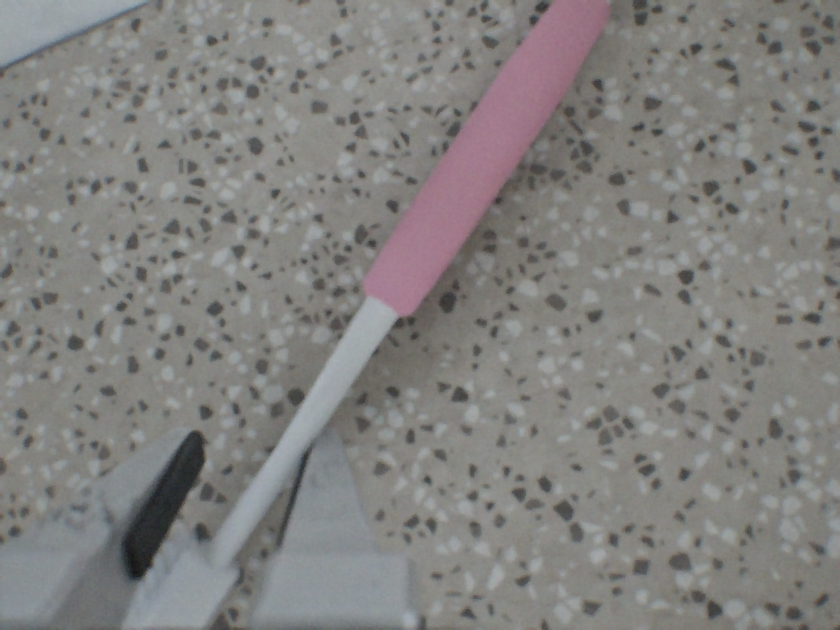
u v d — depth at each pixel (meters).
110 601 0.084
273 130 0.135
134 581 0.092
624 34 0.133
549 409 0.122
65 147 0.138
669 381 0.121
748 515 0.116
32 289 0.133
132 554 0.089
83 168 0.136
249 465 0.124
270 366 0.127
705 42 0.131
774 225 0.124
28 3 0.131
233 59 0.138
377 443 0.123
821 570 0.114
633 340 0.123
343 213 0.131
